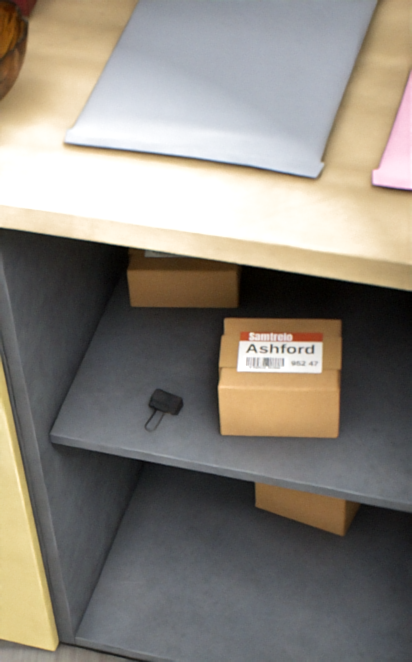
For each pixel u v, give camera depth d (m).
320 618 2.109
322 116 1.495
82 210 1.480
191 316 1.952
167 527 2.235
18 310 1.694
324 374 1.760
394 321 1.902
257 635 2.107
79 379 1.913
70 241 1.808
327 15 1.587
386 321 1.903
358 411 1.825
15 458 1.845
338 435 1.808
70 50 1.632
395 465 1.771
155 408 1.858
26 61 1.631
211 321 1.942
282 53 1.559
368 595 2.121
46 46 1.642
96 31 1.646
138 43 1.599
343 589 2.132
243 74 1.547
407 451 1.780
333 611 2.113
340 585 2.137
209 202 1.464
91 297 1.922
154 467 2.303
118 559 2.213
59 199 1.494
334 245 1.408
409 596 2.111
